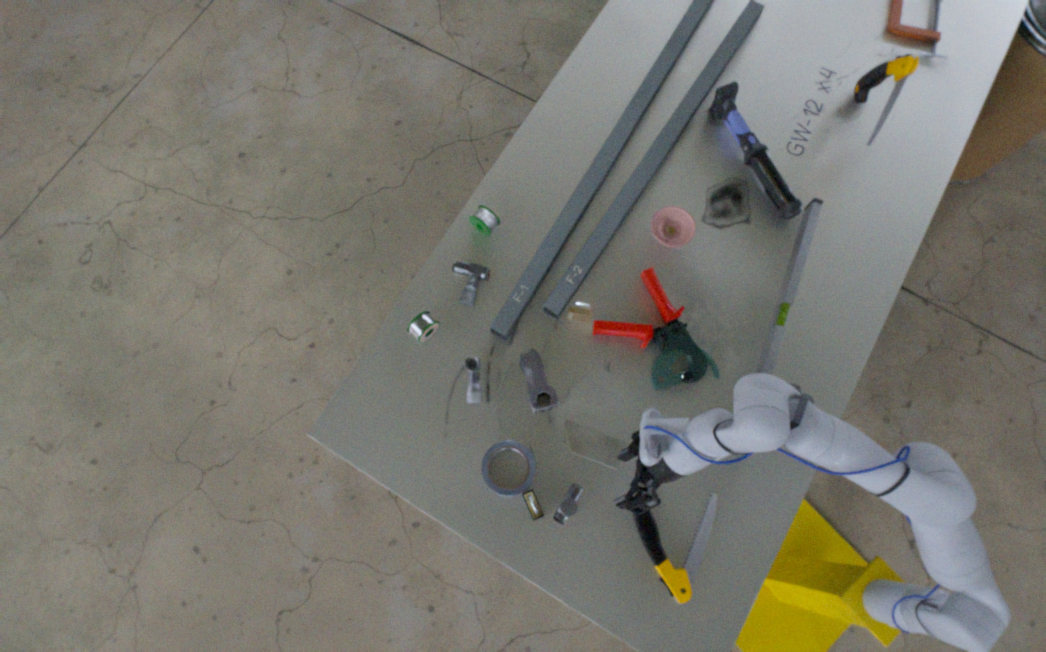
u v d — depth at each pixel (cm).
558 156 148.7
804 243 135.3
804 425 82.2
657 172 146.8
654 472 95.8
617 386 132.4
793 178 145.5
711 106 149.6
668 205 144.2
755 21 156.3
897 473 82.8
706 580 120.9
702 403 130.9
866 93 148.4
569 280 135.2
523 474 127.6
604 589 120.9
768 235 141.4
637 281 139.0
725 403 130.7
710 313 136.5
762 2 160.4
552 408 131.4
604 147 144.5
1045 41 173.8
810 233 135.9
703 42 157.2
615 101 152.7
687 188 145.4
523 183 146.8
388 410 132.2
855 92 150.3
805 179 145.3
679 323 132.7
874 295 136.7
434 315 138.0
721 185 145.4
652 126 150.4
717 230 142.1
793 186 144.9
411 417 131.6
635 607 119.8
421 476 128.1
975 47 154.9
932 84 152.0
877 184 144.5
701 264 139.8
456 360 134.9
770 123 149.9
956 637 107.5
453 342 136.1
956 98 150.7
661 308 134.2
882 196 143.6
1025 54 178.7
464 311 138.1
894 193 143.7
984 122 202.1
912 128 148.6
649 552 120.4
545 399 132.0
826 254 139.8
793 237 141.1
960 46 155.1
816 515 198.5
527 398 132.1
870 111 150.2
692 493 125.7
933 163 145.7
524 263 141.0
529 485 122.8
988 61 153.6
